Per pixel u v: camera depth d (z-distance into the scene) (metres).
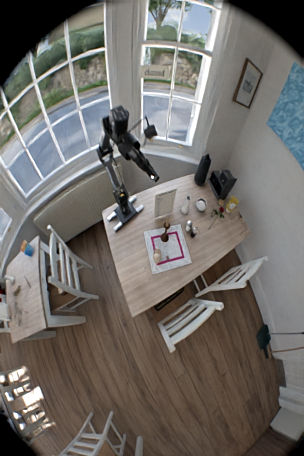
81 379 0.993
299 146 0.428
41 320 0.567
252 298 1.543
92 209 1.333
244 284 0.657
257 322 1.428
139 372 1.151
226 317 1.438
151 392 1.075
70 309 1.134
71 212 1.154
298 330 0.790
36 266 0.681
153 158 1.213
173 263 0.811
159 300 0.735
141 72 0.511
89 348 1.161
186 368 1.215
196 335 1.348
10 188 0.480
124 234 0.845
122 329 1.296
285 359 0.971
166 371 1.183
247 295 1.553
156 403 1.031
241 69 0.364
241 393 1.063
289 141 0.501
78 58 0.247
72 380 0.954
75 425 0.667
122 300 1.400
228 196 1.076
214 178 1.014
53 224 1.079
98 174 1.056
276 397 0.920
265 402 0.931
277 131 0.567
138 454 0.520
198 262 0.834
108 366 1.124
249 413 0.903
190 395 1.084
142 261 0.800
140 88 0.637
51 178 0.834
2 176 0.341
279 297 1.112
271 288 1.235
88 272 1.450
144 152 1.098
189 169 1.260
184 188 1.032
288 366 0.889
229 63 0.340
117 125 0.291
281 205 0.861
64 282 0.736
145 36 0.287
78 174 0.953
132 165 1.310
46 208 0.891
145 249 0.827
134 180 1.501
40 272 0.695
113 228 0.830
